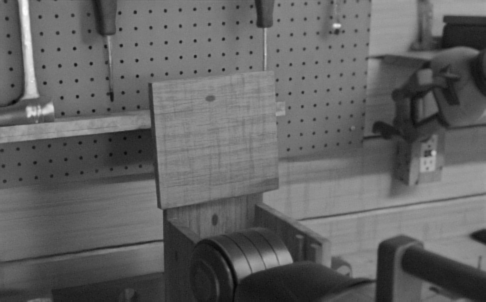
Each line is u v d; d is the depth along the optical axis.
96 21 0.909
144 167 0.983
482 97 0.632
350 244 1.153
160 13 0.931
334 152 1.097
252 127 0.775
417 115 0.731
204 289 0.402
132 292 1.034
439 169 1.112
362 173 1.123
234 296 0.384
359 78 1.045
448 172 1.172
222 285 0.388
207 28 0.955
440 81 0.645
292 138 1.039
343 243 1.148
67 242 1.007
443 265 0.266
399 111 0.724
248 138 0.775
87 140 0.948
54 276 1.015
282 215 0.763
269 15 0.914
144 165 0.982
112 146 0.961
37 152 0.932
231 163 0.769
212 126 0.755
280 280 0.350
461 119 0.655
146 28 0.931
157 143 0.731
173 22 0.939
